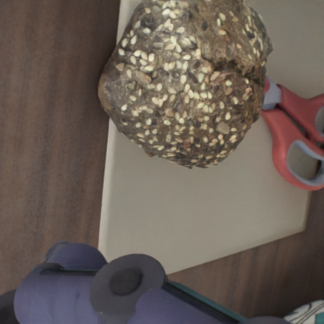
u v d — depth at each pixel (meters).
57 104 0.300
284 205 0.463
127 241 0.358
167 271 0.390
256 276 0.464
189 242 0.397
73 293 0.083
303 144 0.434
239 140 0.352
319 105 0.432
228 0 0.314
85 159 0.321
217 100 0.314
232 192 0.414
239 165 0.411
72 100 0.305
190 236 0.396
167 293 0.077
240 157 0.409
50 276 0.087
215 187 0.400
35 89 0.289
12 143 0.288
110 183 0.337
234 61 0.315
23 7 0.272
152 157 0.354
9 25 0.270
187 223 0.391
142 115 0.305
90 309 0.081
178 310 0.074
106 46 0.310
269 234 0.459
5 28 0.269
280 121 0.411
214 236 0.414
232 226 0.424
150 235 0.370
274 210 0.455
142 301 0.077
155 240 0.375
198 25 0.302
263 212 0.446
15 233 0.303
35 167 0.301
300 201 0.477
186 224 0.390
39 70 0.287
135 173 0.348
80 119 0.312
